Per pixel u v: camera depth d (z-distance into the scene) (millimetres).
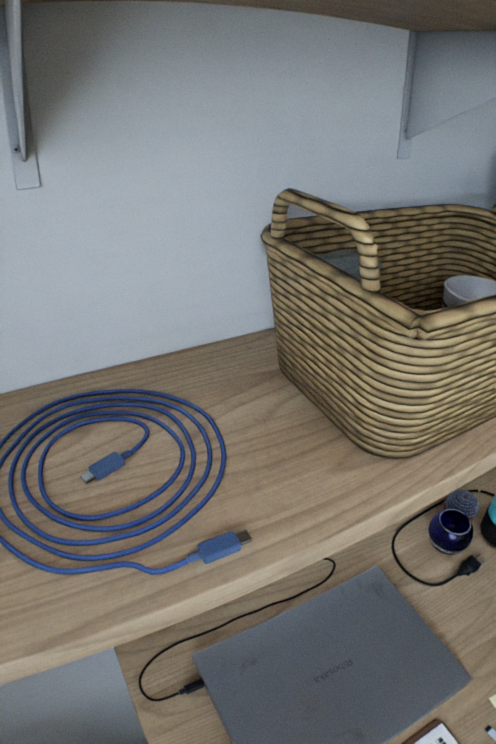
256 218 427
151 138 349
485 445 339
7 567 245
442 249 484
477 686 528
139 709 516
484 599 642
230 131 375
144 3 295
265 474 317
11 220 330
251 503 295
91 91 312
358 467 322
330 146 424
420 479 311
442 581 676
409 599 653
